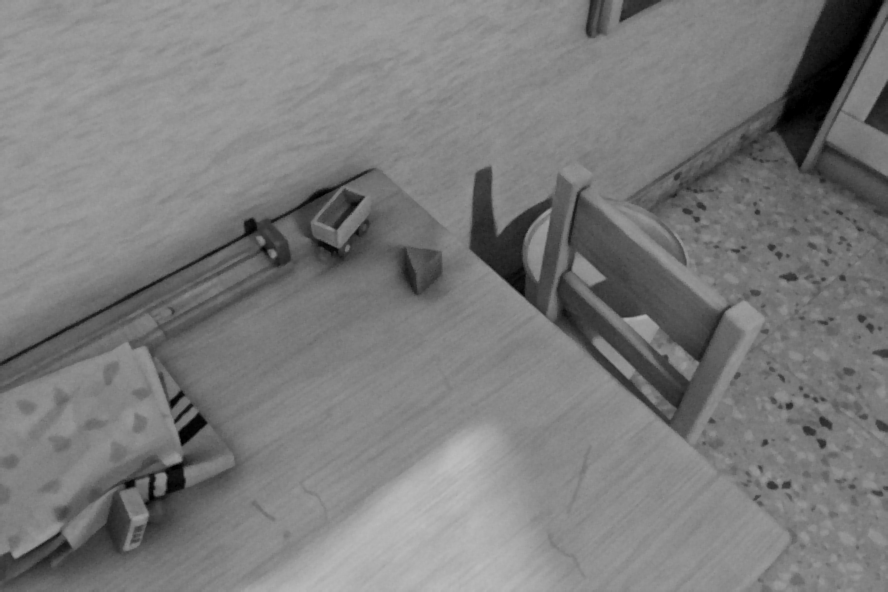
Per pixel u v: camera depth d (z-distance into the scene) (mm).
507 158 1131
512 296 803
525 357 757
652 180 1528
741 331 739
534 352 761
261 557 631
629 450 697
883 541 1170
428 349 760
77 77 632
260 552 633
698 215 1584
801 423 1290
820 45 1668
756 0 1341
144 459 658
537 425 711
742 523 658
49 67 613
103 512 617
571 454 693
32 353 748
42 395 701
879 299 1458
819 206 1607
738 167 1676
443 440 699
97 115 664
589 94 1171
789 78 1670
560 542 644
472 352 759
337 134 868
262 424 705
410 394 728
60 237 715
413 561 631
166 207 774
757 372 1351
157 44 660
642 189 1522
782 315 1429
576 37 1056
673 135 1461
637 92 1265
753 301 1448
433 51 887
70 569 622
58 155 664
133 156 712
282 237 787
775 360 1367
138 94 677
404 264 827
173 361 745
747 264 1505
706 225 1567
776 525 658
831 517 1191
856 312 1437
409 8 822
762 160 1691
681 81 1344
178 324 758
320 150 866
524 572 628
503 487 673
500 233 1256
